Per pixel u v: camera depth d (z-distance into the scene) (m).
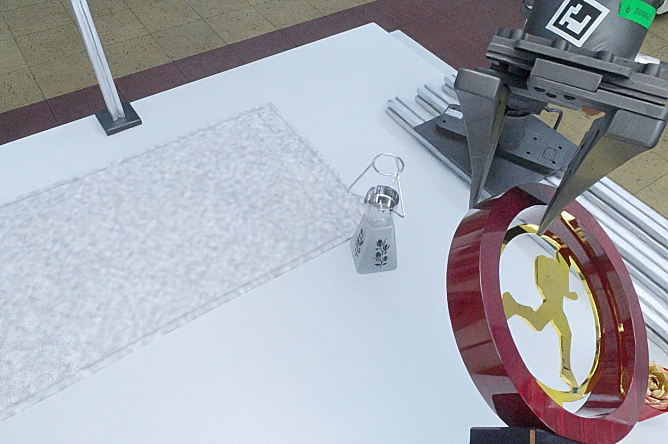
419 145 0.867
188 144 0.840
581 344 0.638
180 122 0.881
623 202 0.757
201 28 2.782
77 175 0.785
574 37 0.243
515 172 0.781
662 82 0.220
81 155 0.819
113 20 2.799
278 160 0.824
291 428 0.559
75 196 0.757
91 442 0.541
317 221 0.745
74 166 0.803
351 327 0.641
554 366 0.618
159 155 0.820
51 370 0.586
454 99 0.954
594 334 0.648
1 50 2.573
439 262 0.711
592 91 0.226
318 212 0.756
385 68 1.011
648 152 2.267
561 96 0.253
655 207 2.052
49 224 0.721
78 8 0.714
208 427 0.556
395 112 0.902
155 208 0.748
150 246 0.704
